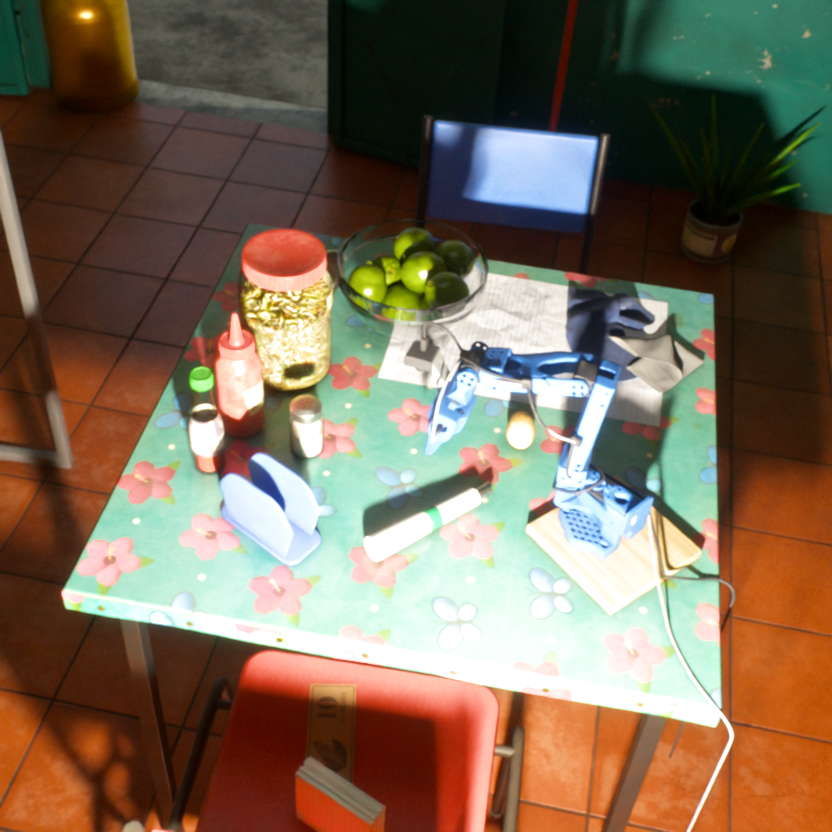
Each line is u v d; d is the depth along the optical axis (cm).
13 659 217.1
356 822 138.9
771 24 312.1
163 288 300.8
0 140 197.4
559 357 136.6
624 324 181.1
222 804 149.8
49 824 194.3
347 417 163.1
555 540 147.1
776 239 335.4
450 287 166.8
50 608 226.0
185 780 155.4
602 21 320.7
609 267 320.2
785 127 331.3
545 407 167.3
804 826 202.7
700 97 330.2
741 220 318.2
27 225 317.1
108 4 345.1
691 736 214.3
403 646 135.7
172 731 208.3
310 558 144.4
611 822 162.5
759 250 330.8
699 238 319.3
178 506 149.2
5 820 194.3
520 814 201.0
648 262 323.1
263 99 375.4
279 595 139.9
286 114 369.4
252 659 166.1
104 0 344.3
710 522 153.0
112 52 353.5
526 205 218.6
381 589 141.6
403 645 135.8
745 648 229.6
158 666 218.0
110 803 197.7
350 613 138.7
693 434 165.1
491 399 167.8
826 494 261.9
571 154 212.7
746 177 311.1
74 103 361.5
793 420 279.3
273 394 165.6
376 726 159.5
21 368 275.3
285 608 138.6
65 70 354.8
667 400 170.0
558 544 146.7
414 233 177.3
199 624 138.4
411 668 137.0
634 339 177.2
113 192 331.3
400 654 135.5
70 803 197.2
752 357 295.7
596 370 134.4
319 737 157.2
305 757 155.1
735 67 322.2
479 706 162.8
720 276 320.4
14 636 220.8
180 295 299.2
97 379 274.2
